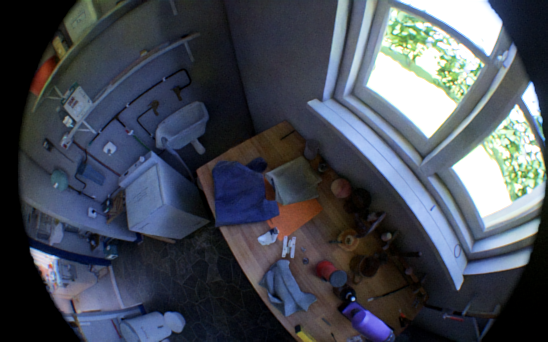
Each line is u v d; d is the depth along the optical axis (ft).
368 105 1.440
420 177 1.074
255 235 1.773
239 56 2.786
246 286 3.606
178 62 2.268
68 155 1.199
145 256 3.808
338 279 1.016
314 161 2.248
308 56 1.307
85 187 2.018
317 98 1.620
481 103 0.331
